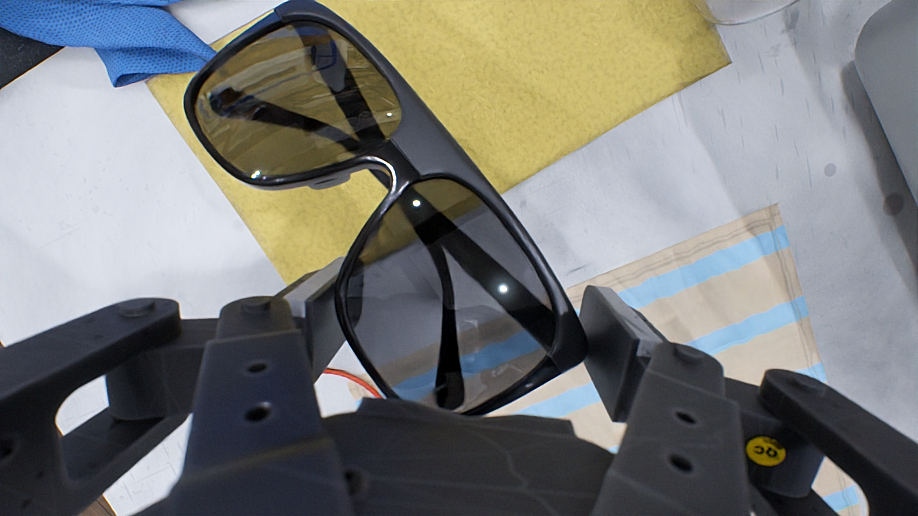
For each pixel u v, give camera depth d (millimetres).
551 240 198
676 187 199
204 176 182
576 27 183
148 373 65
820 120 200
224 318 67
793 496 66
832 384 222
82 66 172
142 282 186
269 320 68
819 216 207
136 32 159
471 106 184
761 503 66
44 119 174
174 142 179
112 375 64
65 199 179
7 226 179
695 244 203
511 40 182
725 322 211
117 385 64
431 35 179
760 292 210
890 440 54
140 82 174
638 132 194
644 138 194
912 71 154
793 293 211
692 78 190
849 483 231
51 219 180
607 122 190
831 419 58
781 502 65
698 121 195
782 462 65
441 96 183
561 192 195
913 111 162
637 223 200
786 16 191
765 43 192
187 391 68
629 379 83
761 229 205
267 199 183
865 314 217
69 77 172
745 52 192
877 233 211
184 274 187
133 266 185
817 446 57
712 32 187
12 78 169
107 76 173
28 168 176
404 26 177
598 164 195
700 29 187
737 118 196
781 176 203
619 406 84
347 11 175
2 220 178
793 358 217
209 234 186
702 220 203
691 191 200
